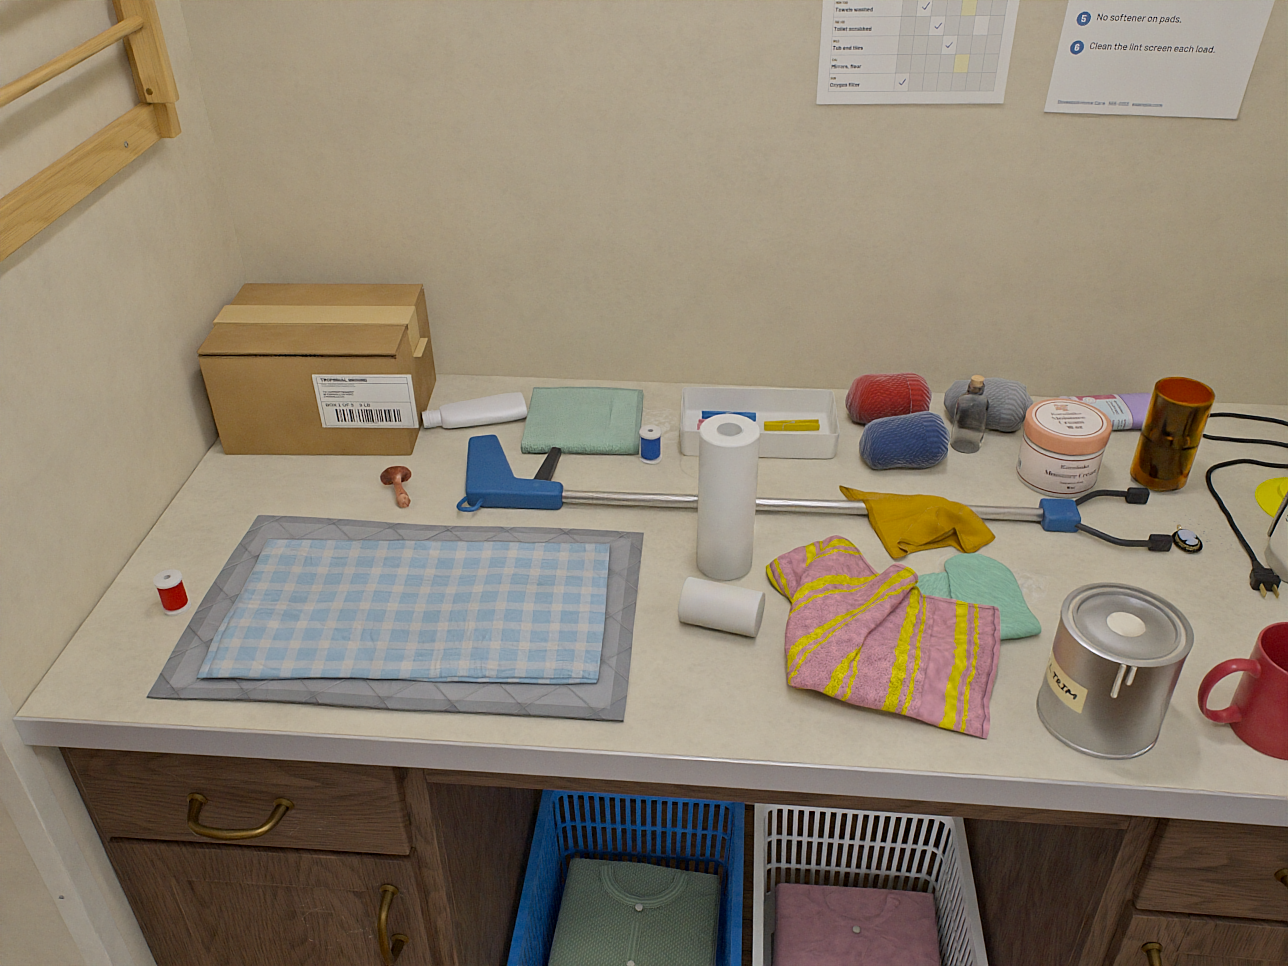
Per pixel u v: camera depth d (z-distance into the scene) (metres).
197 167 1.412
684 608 1.166
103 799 1.180
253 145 1.450
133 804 1.181
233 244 1.518
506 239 1.494
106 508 1.241
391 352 1.365
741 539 1.220
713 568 1.242
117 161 1.206
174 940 1.325
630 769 1.061
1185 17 1.269
